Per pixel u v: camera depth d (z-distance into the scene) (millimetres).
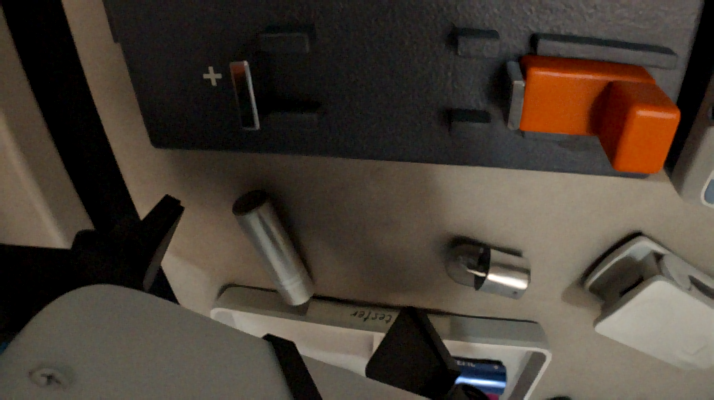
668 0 82
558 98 92
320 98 115
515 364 201
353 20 100
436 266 173
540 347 170
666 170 110
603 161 110
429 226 161
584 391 214
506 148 114
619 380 204
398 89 109
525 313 182
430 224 160
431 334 136
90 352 50
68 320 54
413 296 186
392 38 102
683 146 102
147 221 107
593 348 190
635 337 143
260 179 161
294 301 178
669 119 76
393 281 182
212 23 106
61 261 84
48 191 204
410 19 98
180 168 165
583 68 89
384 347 153
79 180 239
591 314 176
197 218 180
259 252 164
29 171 191
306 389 65
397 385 133
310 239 176
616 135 83
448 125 113
